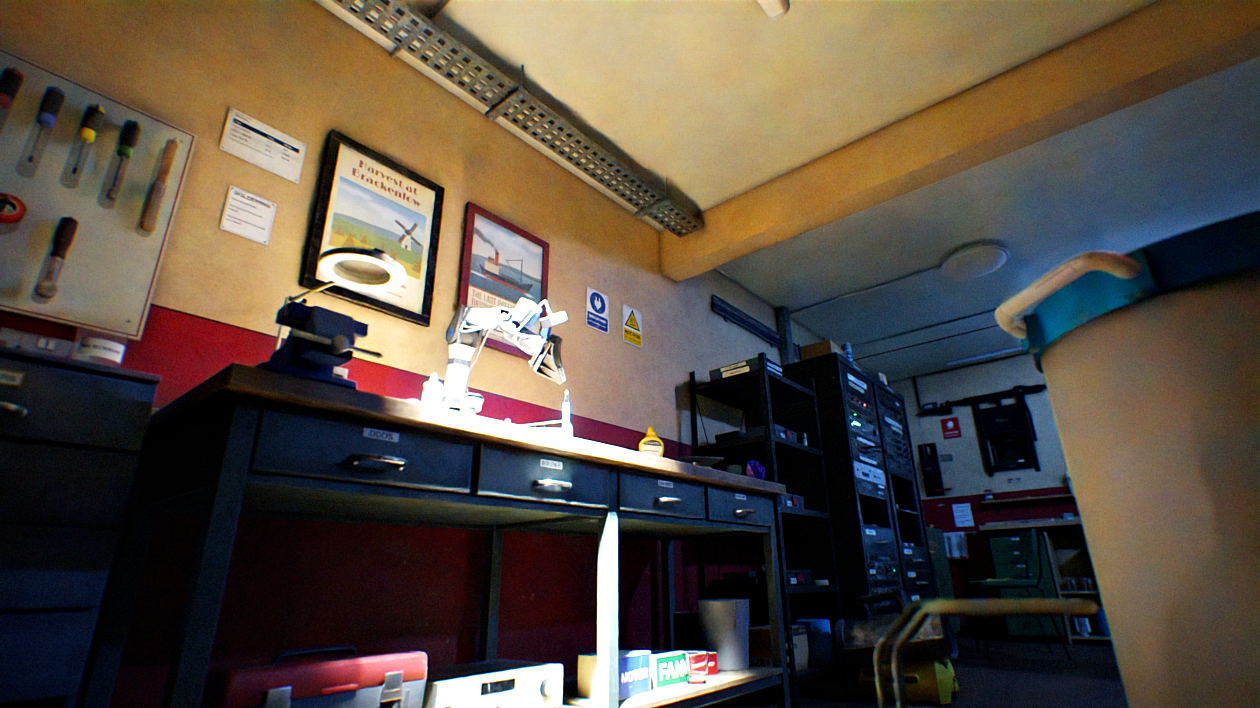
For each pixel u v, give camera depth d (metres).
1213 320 0.743
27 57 1.406
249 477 1.043
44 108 1.347
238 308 1.632
